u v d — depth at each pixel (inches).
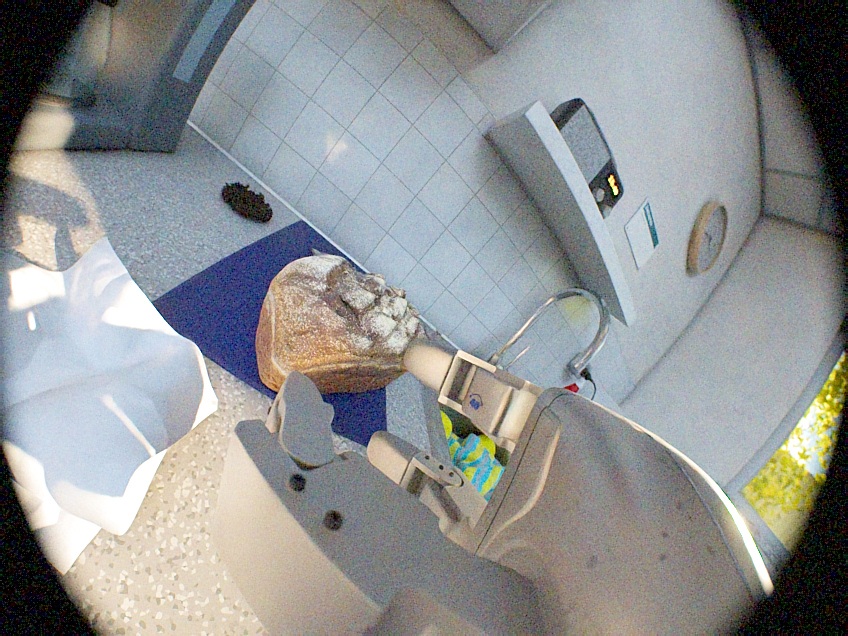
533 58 15.05
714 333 29.15
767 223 23.57
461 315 25.11
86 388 1.98
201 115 13.28
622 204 21.93
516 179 19.60
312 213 18.77
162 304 5.09
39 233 2.39
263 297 9.03
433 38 13.99
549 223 21.67
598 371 33.43
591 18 13.00
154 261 5.60
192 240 7.58
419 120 16.68
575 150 15.31
